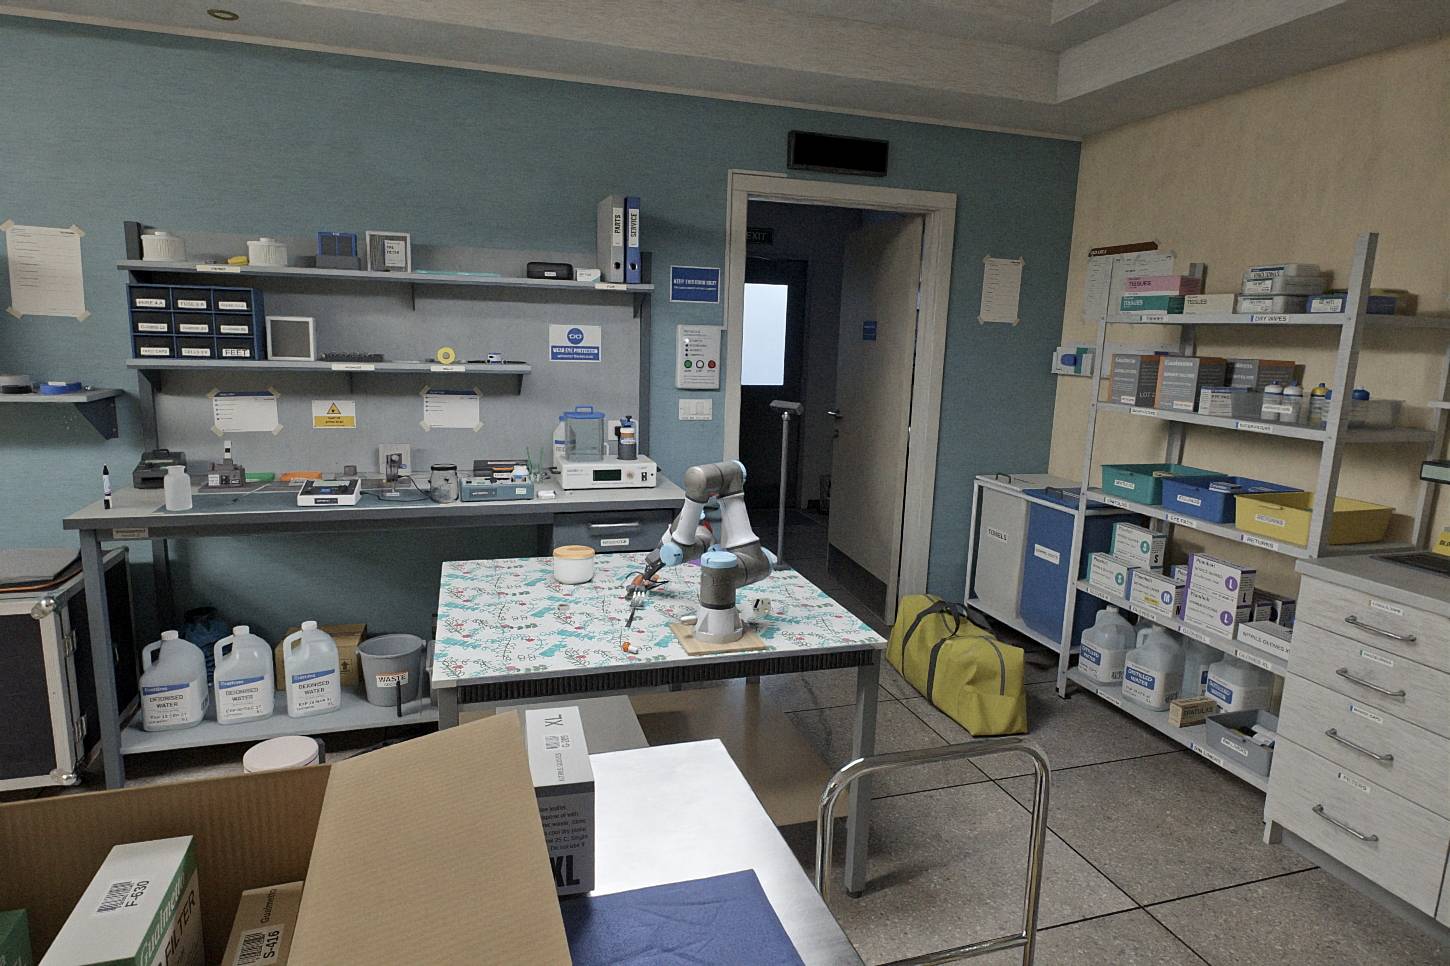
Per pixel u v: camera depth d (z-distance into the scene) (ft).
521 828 2.118
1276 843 8.467
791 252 22.145
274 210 10.089
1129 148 12.360
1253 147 10.465
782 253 22.048
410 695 9.935
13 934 2.207
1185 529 11.582
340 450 10.678
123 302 9.792
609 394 11.596
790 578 8.704
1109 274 10.671
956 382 13.373
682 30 9.827
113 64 9.364
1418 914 7.281
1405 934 7.211
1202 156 11.173
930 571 13.864
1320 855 8.100
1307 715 7.950
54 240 9.485
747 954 2.697
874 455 14.749
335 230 10.325
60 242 9.505
